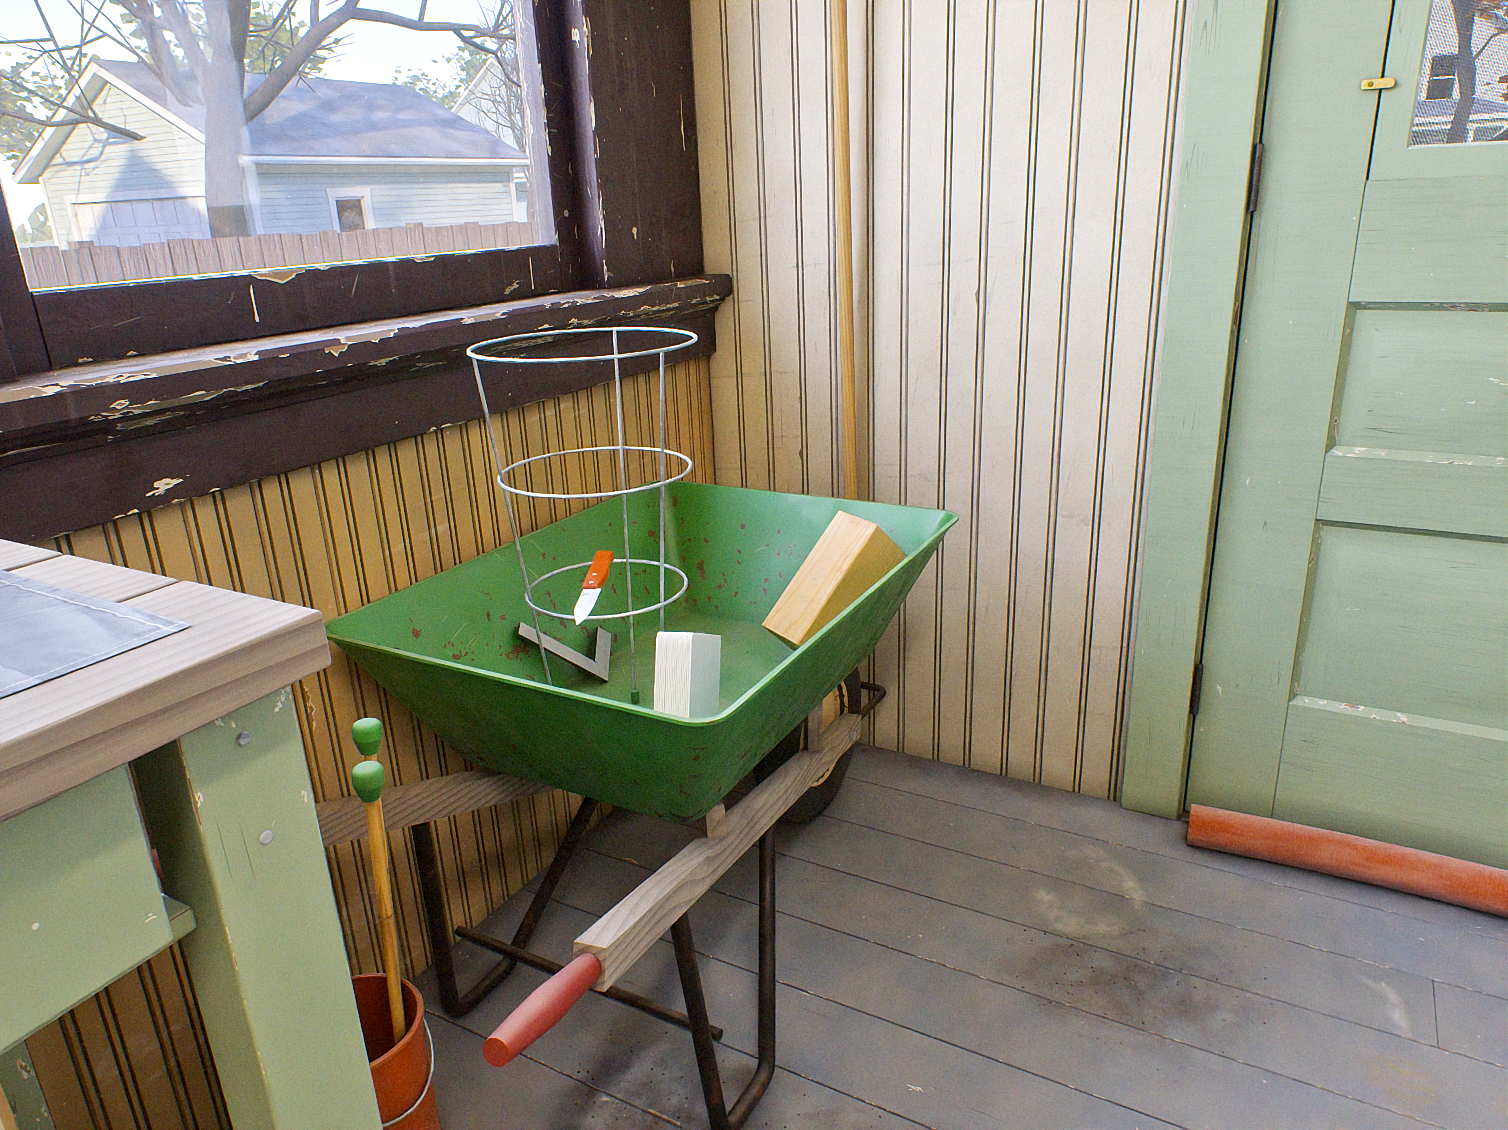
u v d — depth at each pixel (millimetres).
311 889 586
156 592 573
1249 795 1742
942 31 1599
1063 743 1876
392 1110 947
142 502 1047
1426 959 1460
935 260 1715
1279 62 1405
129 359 1072
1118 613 1751
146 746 464
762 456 1996
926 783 1944
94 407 955
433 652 1318
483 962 1531
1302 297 1478
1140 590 1702
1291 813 1717
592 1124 1254
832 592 1446
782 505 1661
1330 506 1545
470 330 1354
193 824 522
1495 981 1415
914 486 1861
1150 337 1591
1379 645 1576
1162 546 1662
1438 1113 1221
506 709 1118
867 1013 1407
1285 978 1436
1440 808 1602
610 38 1614
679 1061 1341
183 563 1114
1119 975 1453
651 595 1678
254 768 543
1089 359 1644
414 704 1225
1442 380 1432
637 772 1088
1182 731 1741
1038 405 1707
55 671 475
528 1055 1360
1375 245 1417
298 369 1138
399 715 1413
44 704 444
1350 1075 1278
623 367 1723
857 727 1827
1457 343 1411
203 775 517
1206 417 1570
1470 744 1553
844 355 1801
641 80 1695
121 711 452
